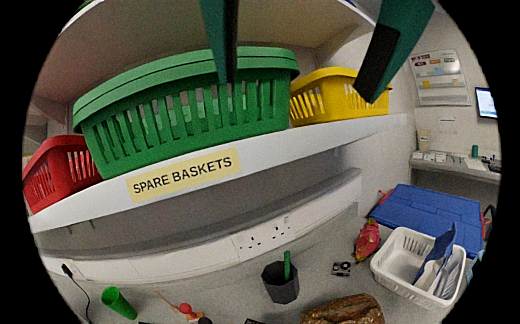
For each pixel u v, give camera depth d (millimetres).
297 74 150
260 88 135
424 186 941
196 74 98
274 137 112
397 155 684
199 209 309
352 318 116
